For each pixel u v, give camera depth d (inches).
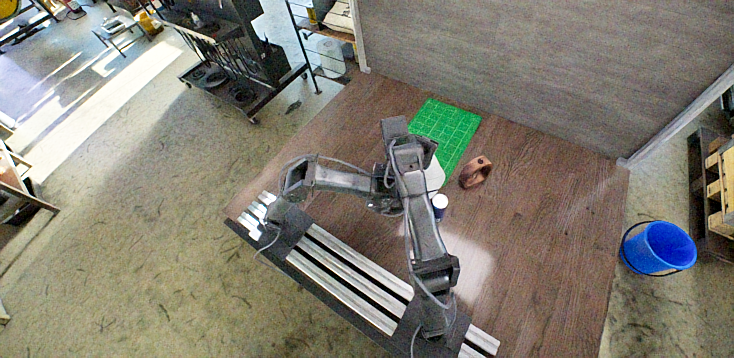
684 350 49.36
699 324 51.55
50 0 208.29
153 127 100.58
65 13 184.15
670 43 28.98
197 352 56.78
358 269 37.34
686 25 26.99
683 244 53.95
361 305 33.50
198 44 103.86
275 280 65.04
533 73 41.47
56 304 64.02
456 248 37.95
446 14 42.28
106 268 69.24
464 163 46.05
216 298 63.37
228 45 92.06
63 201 83.45
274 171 48.14
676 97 32.44
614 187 41.16
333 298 36.89
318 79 108.78
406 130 24.10
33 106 117.46
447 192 43.15
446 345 29.30
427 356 29.43
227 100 96.55
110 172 89.18
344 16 67.76
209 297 63.59
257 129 95.26
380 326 31.75
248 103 93.29
